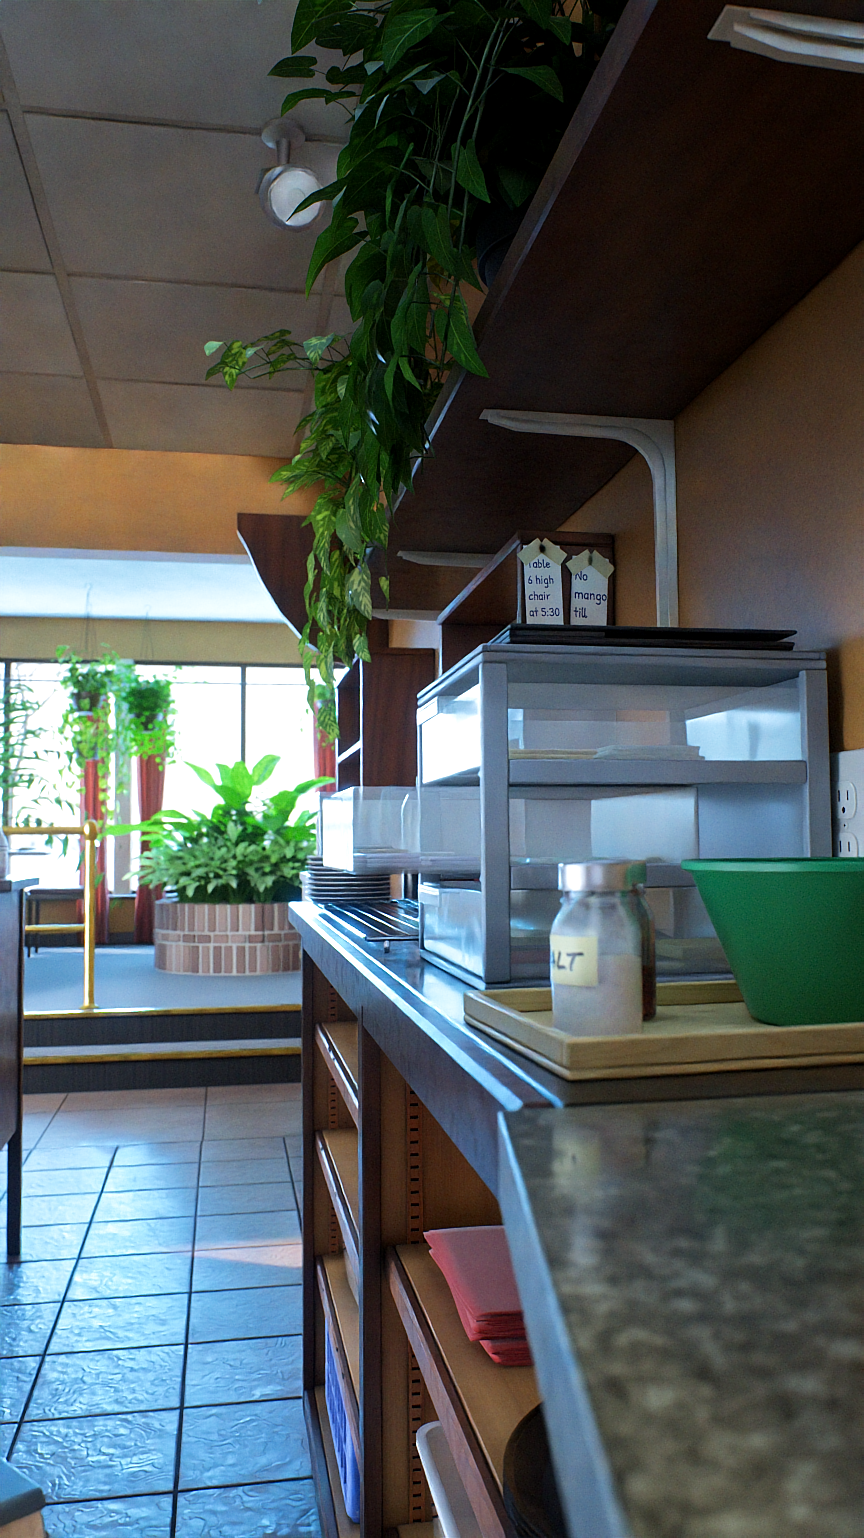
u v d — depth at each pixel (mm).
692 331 1033
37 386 3301
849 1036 567
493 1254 1050
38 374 3229
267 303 2807
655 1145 419
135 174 2258
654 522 1257
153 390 3341
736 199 819
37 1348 2565
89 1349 2560
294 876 7615
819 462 946
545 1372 295
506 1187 432
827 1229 326
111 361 3134
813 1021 631
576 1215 341
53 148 2168
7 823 9270
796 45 641
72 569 7774
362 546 1572
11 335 2967
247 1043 5585
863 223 851
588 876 587
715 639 933
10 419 3554
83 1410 2282
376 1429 1171
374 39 1279
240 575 7997
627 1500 192
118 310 2834
